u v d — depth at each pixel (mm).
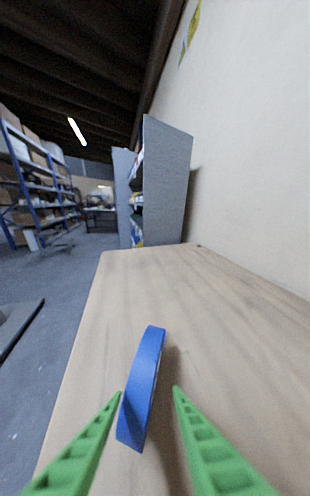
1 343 746
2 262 1724
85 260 1973
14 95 1846
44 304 1115
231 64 493
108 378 149
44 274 1538
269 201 404
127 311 242
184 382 151
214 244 656
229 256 570
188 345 191
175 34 869
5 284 1318
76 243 2680
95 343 184
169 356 175
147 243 695
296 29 319
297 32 318
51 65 1438
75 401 130
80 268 1736
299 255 345
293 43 326
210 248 687
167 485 94
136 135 2207
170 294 298
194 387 147
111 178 9800
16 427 519
